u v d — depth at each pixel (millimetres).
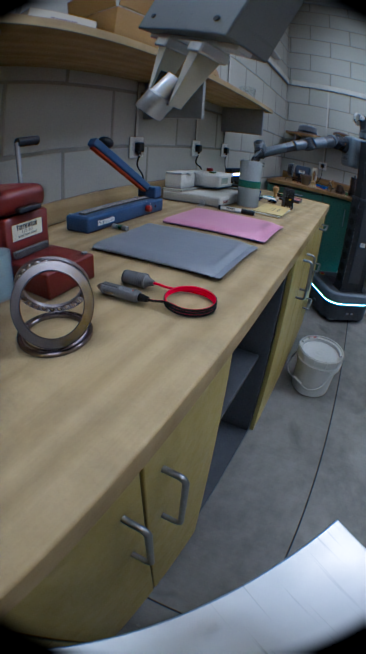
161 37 209
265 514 1039
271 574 173
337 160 2812
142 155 1149
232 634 129
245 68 1681
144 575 520
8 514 189
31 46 418
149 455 289
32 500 206
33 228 538
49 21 329
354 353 1986
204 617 143
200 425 482
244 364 1054
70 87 730
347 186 2873
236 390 945
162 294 523
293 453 1301
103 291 498
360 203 1890
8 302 474
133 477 270
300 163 3032
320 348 1630
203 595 747
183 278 582
